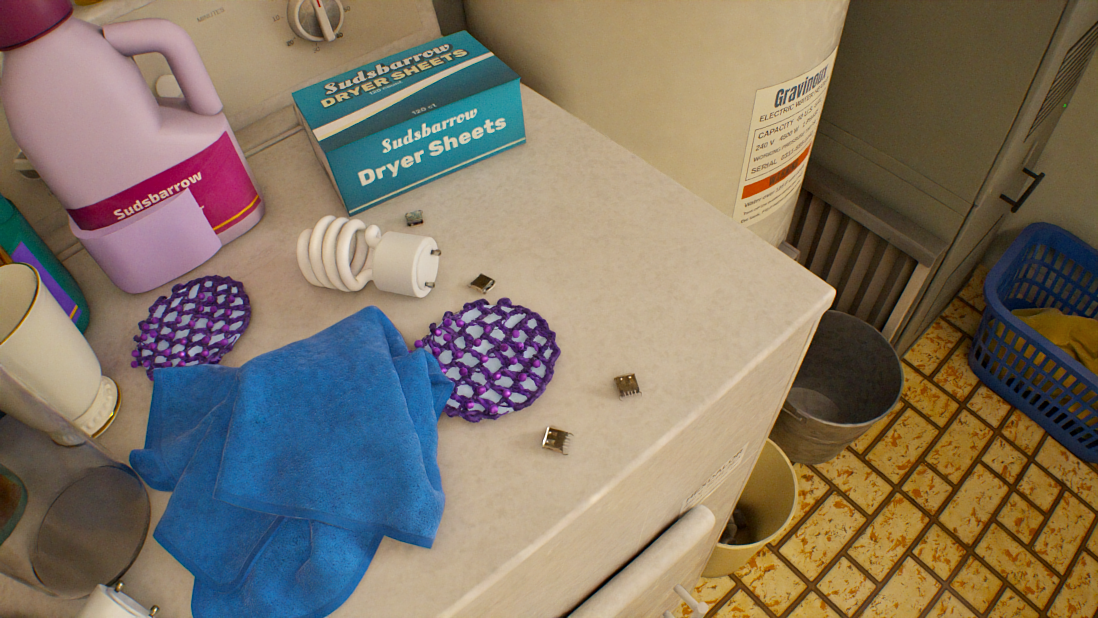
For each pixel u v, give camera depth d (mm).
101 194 433
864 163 1115
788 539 1229
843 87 1062
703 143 706
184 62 439
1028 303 1492
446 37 591
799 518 1255
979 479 1264
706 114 675
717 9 579
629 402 410
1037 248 1401
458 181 562
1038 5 717
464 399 409
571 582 475
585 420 404
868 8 937
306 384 389
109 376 448
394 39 708
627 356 433
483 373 421
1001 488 1245
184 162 458
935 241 1060
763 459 1120
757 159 748
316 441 371
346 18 663
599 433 397
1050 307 1446
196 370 428
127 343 468
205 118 473
